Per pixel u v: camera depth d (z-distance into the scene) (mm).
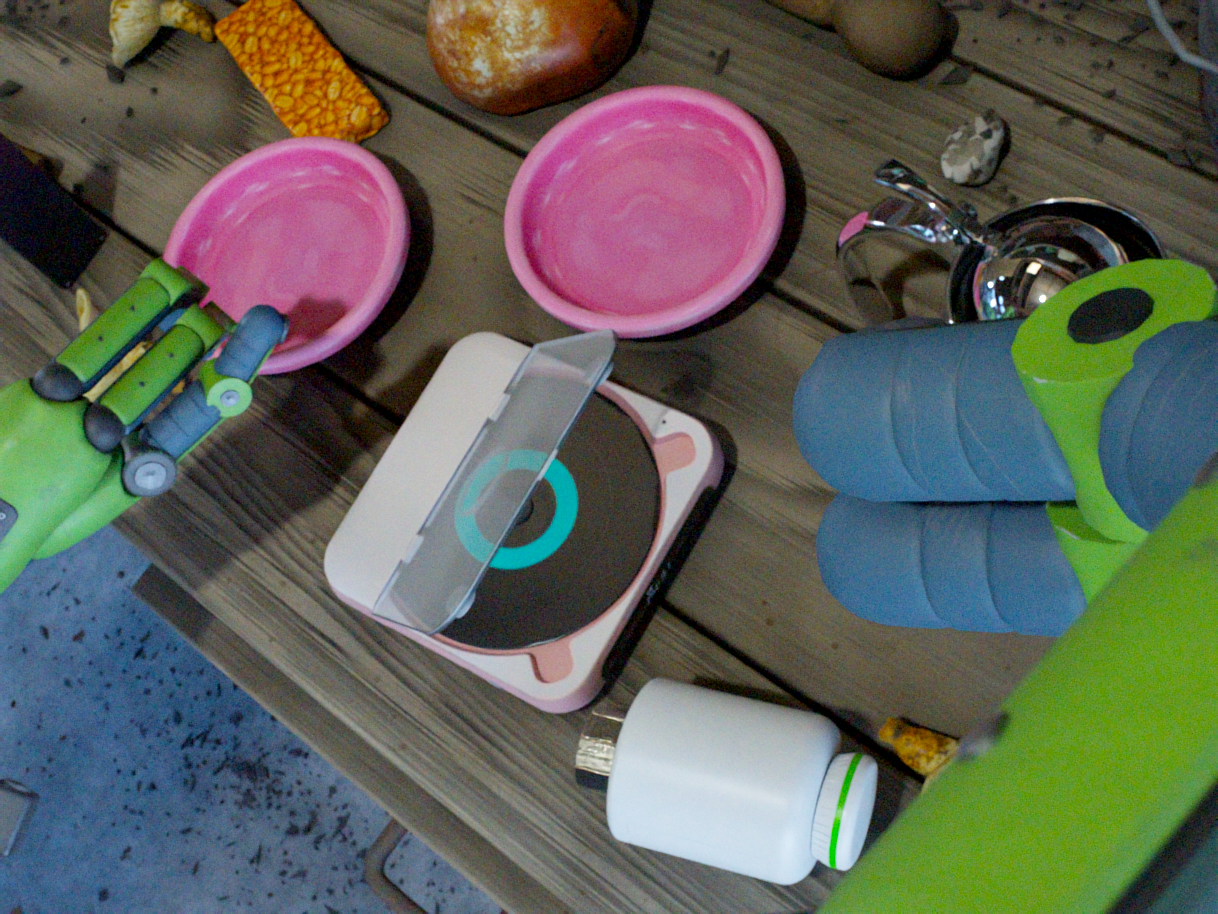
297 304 705
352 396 688
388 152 736
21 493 521
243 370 544
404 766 613
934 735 549
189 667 1647
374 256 703
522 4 675
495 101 706
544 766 597
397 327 695
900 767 584
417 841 1502
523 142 715
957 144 634
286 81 752
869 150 663
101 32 825
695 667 596
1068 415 98
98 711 1657
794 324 641
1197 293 96
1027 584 119
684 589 610
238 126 769
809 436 117
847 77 680
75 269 754
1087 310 101
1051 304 105
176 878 1556
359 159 701
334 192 724
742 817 510
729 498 620
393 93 749
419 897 1480
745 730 522
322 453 680
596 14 684
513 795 596
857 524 129
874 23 641
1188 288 97
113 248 760
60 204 727
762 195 650
